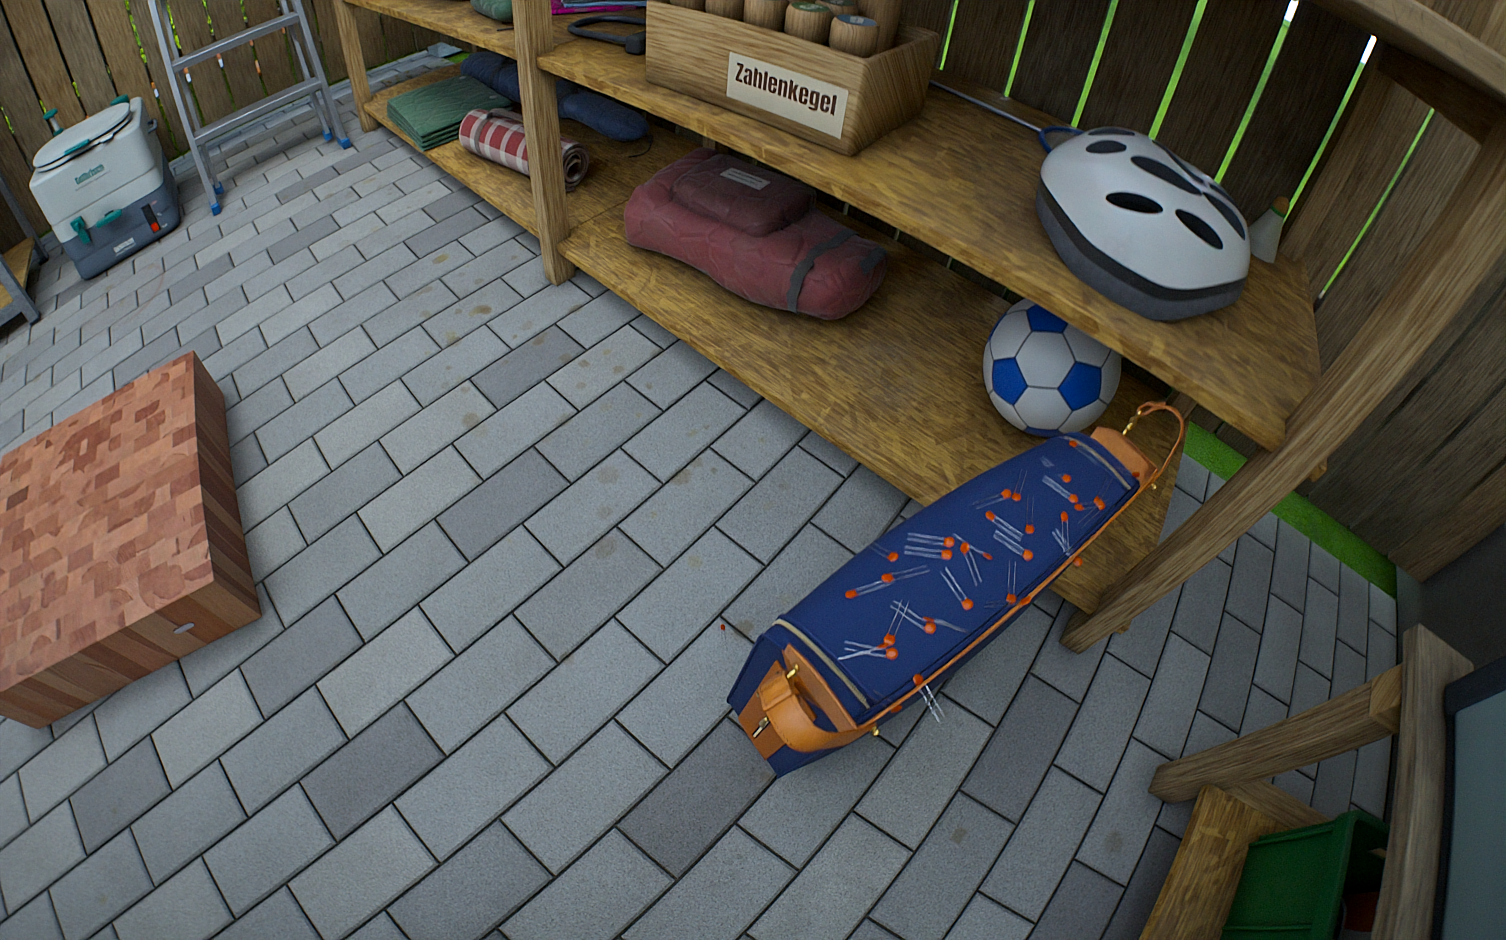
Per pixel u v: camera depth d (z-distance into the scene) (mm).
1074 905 462
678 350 1107
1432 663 264
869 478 940
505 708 641
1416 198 517
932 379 964
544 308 1161
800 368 961
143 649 508
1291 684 640
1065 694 685
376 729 579
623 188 1303
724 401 1032
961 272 1192
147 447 670
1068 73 842
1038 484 497
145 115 1201
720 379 1066
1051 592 799
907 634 395
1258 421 430
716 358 972
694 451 954
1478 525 553
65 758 389
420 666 655
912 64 696
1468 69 181
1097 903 459
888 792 595
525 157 1245
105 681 472
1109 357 752
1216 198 475
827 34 651
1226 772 446
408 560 762
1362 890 299
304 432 889
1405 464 653
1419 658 271
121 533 560
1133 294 515
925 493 808
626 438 963
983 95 900
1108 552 740
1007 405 822
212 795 447
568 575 783
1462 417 548
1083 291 539
